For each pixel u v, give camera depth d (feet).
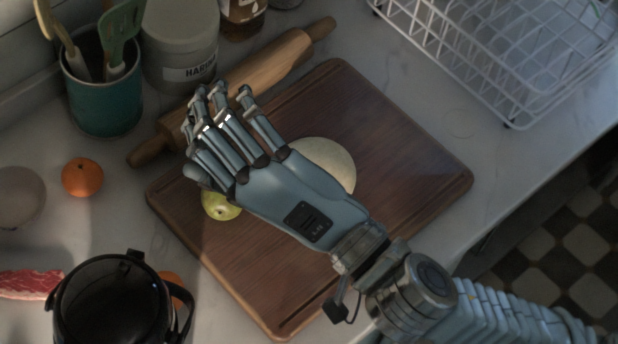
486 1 4.858
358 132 4.276
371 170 4.163
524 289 7.092
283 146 2.682
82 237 3.987
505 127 4.398
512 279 7.135
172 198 4.039
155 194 4.047
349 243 2.716
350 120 4.312
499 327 2.803
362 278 2.762
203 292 3.867
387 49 4.647
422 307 2.642
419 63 4.605
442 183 4.140
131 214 4.060
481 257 7.048
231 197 2.780
